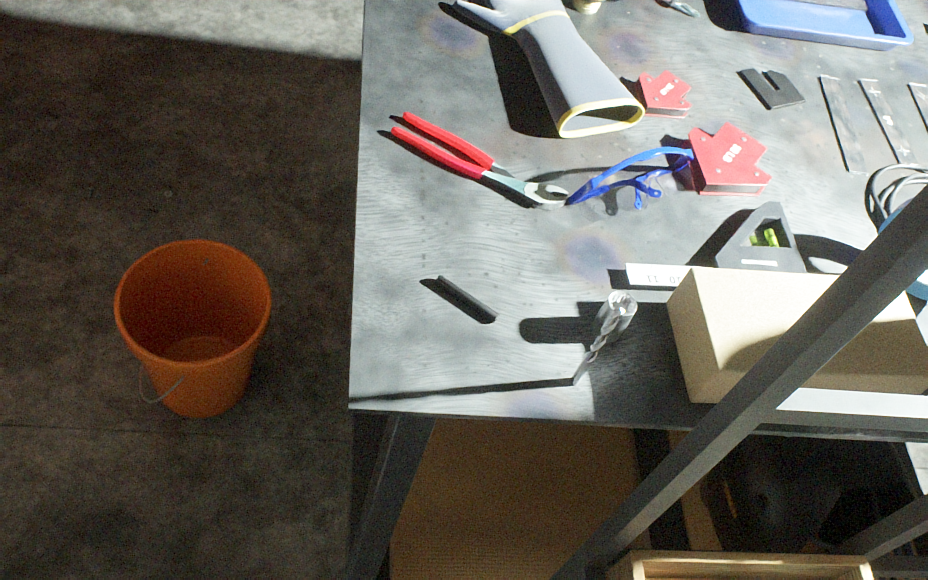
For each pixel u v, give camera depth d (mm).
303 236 1944
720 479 1453
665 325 856
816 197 1007
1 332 1674
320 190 2029
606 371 811
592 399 791
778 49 1159
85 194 1891
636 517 860
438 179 907
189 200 1939
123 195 1911
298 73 2234
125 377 1672
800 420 690
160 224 1887
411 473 952
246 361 1533
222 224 1919
